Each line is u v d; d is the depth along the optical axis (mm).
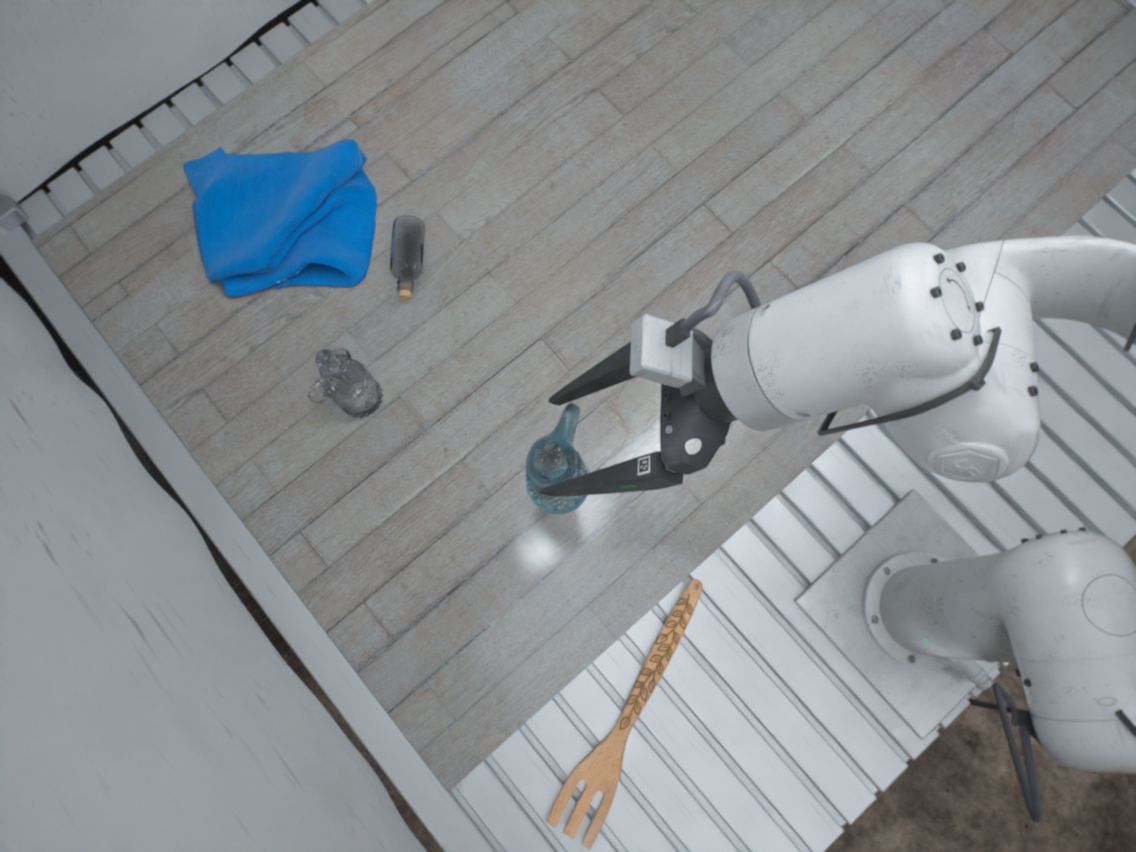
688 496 883
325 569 868
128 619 610
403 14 1046
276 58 1038
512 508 882
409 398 915
